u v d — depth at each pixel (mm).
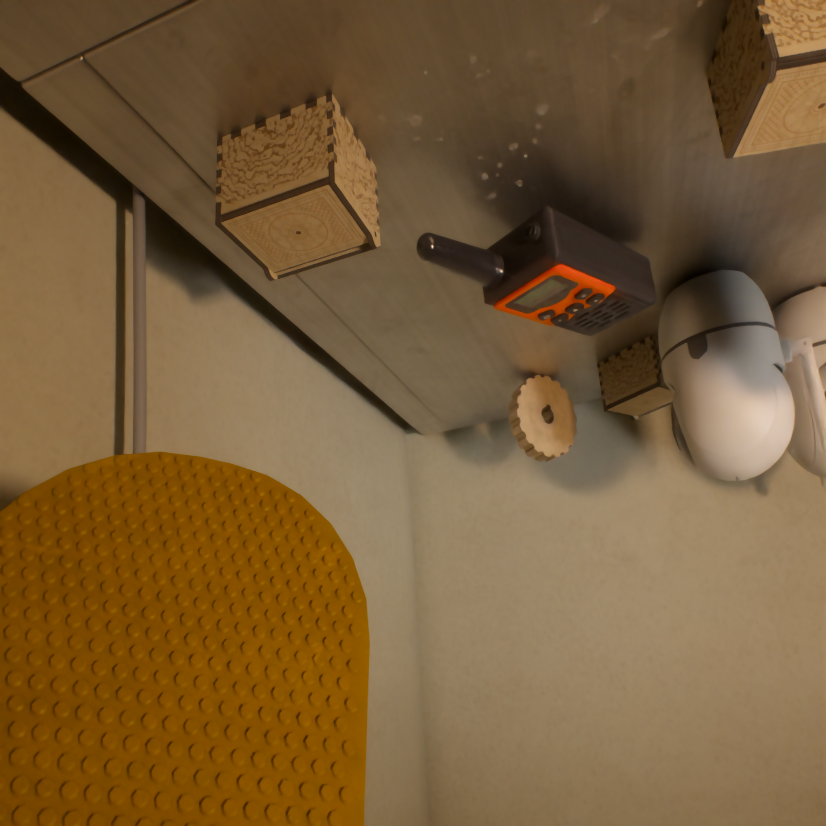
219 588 151
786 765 593
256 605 152
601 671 665
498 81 292
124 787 118
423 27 263
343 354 539
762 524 646
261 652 143
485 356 569
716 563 652
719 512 662
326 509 563
